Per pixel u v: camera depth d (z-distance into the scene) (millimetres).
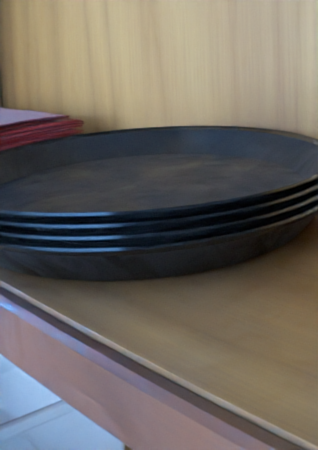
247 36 629
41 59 917
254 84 632
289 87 600
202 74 683
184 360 309
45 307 377
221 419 261
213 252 396
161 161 596
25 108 968
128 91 779
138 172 561
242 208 389
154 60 736
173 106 723
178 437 278
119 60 784
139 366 306
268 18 607
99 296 386
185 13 689
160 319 352
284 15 592
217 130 624
